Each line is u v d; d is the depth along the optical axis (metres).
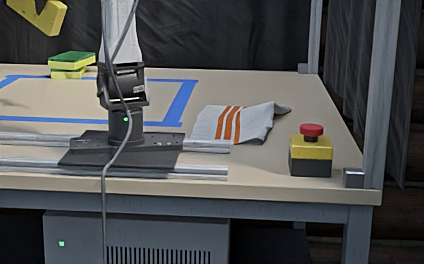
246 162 1.137
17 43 2.036
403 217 2.117
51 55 2.060
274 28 1.956
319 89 1.724
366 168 1.005
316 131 1.060
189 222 1.327
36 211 2.241
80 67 1.842
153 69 1.981
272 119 1.372
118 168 1.058
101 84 1.094
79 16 2.003
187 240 1.337
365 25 1.259
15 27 2.023
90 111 1.475
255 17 1.947
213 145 1.184
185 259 1.349
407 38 0.999
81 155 1.084
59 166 1.068
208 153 1.184
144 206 1.070
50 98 1.596
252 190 1.033
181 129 1.337
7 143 1.223
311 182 1.043
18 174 1.068
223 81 1.814
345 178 1.016
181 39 1.988
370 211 1.034
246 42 1.960
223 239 1.328
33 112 1.462
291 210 1.046
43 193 1.081
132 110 1.100
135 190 1.053
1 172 1.076
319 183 1.039
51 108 1.499
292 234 2.007
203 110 1.488
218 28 1.981
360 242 1.050
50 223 1.357
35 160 1.075
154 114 1.454
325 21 1.996
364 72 1.263
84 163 1.046
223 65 2.006
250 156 1.170
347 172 1.013
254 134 1.249
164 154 1.093
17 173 1.072
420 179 2.108
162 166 1.034
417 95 2.014
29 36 2.025
